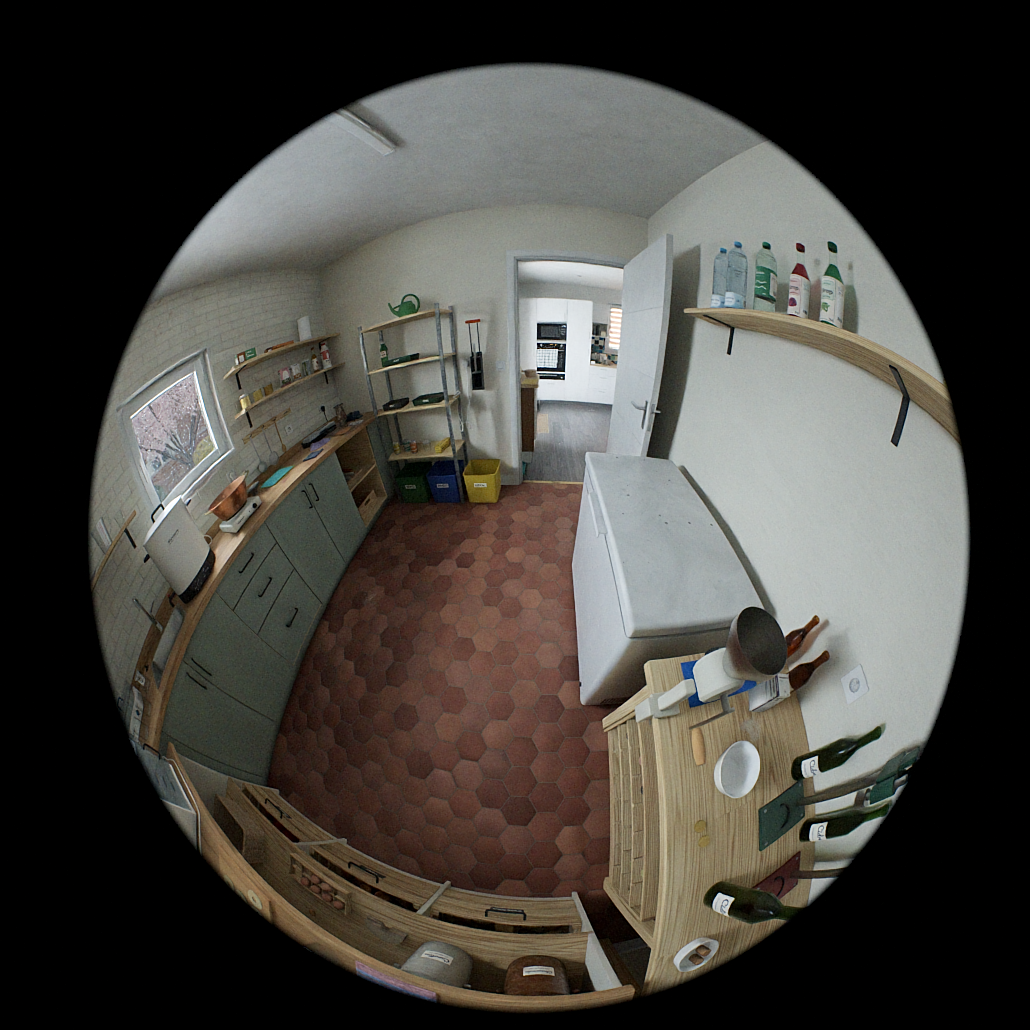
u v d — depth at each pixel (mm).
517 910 295
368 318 1475
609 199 724
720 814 244
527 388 2409
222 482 799
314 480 1316
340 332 1504
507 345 1745
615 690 927
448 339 1698
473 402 2080
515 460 2442
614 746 882
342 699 1063
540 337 4040
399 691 1165
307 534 1281
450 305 1501
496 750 984
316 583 1362
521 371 2730
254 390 853
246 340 653
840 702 206
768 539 640
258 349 804
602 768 898
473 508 2345
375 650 1327
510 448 2372
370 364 1774
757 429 652
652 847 350
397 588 1682
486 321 1608
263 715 678
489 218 988
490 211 941
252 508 869
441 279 1338
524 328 3941
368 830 558
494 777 883
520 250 1192
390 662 1283
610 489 998
